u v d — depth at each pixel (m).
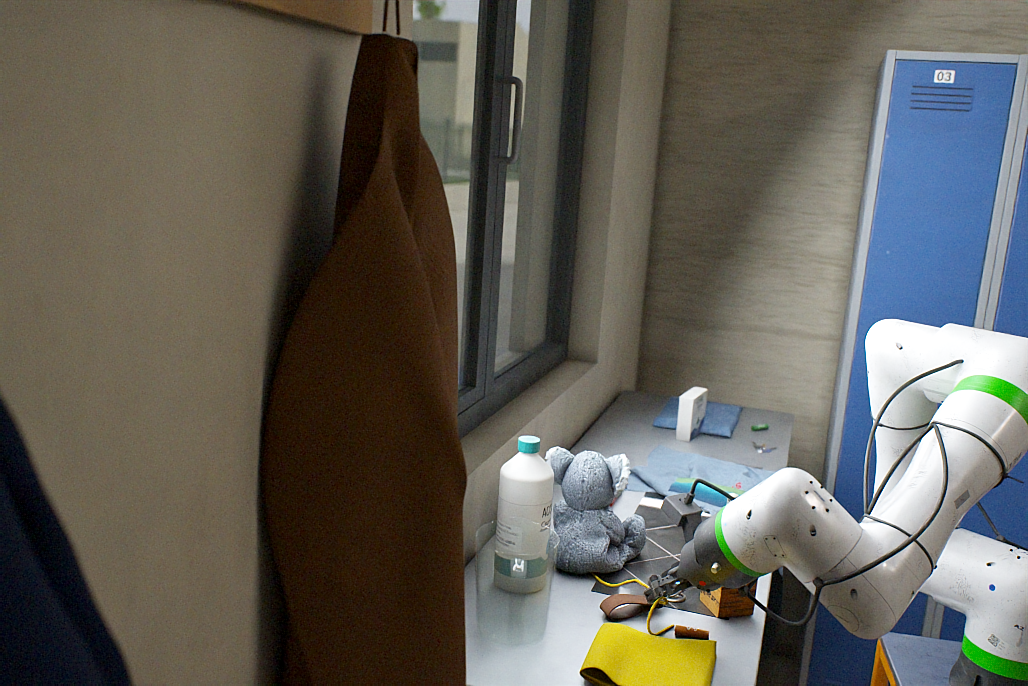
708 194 2.818
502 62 1.681
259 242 0.882
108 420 0.719
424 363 0.928
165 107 0.735
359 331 0.910
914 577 1.163
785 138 2.722
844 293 2.748
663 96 2.808
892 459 1.562
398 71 0.904
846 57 2.633
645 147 2.640
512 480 1.432
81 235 0.669
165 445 0.788
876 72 2.617
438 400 0.937
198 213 0.791
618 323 2.588
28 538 0.516
